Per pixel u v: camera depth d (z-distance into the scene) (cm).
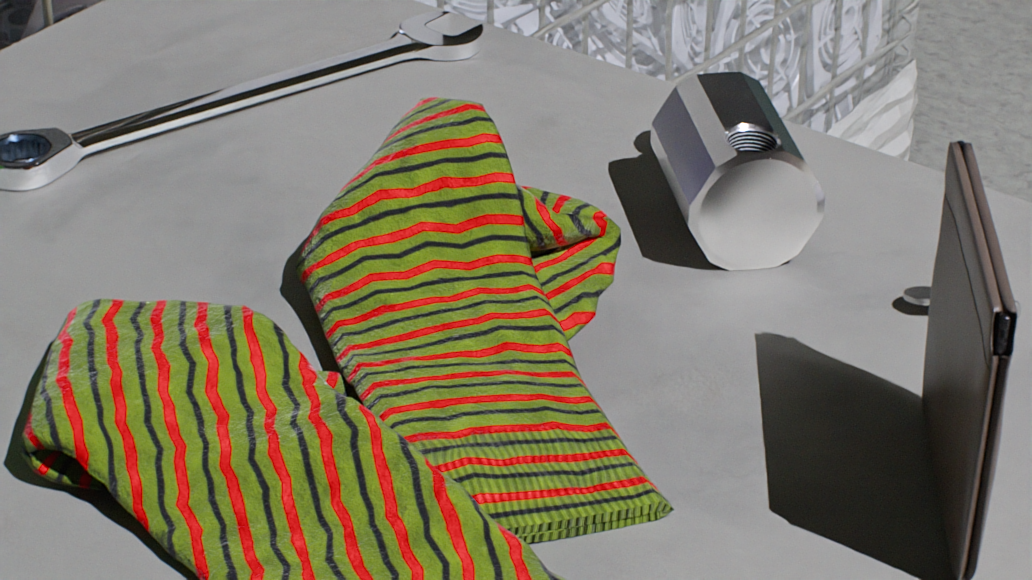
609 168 83.5
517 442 66.5
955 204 64.4
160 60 91.1
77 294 75.7
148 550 63.9
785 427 69.4
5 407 69.9
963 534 61.3
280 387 67.6
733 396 70.8
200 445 65.6
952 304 64.5
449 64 90.8
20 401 70.2
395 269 73.4
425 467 64.0
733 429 69.3
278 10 95.2
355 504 63.8
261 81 87.8
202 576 62.2
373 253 73.7
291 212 80.5
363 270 73.4
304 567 62.2
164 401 66.7
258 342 68.5
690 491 66.6
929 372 67.8
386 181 74.8
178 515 63.9
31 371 71.7
